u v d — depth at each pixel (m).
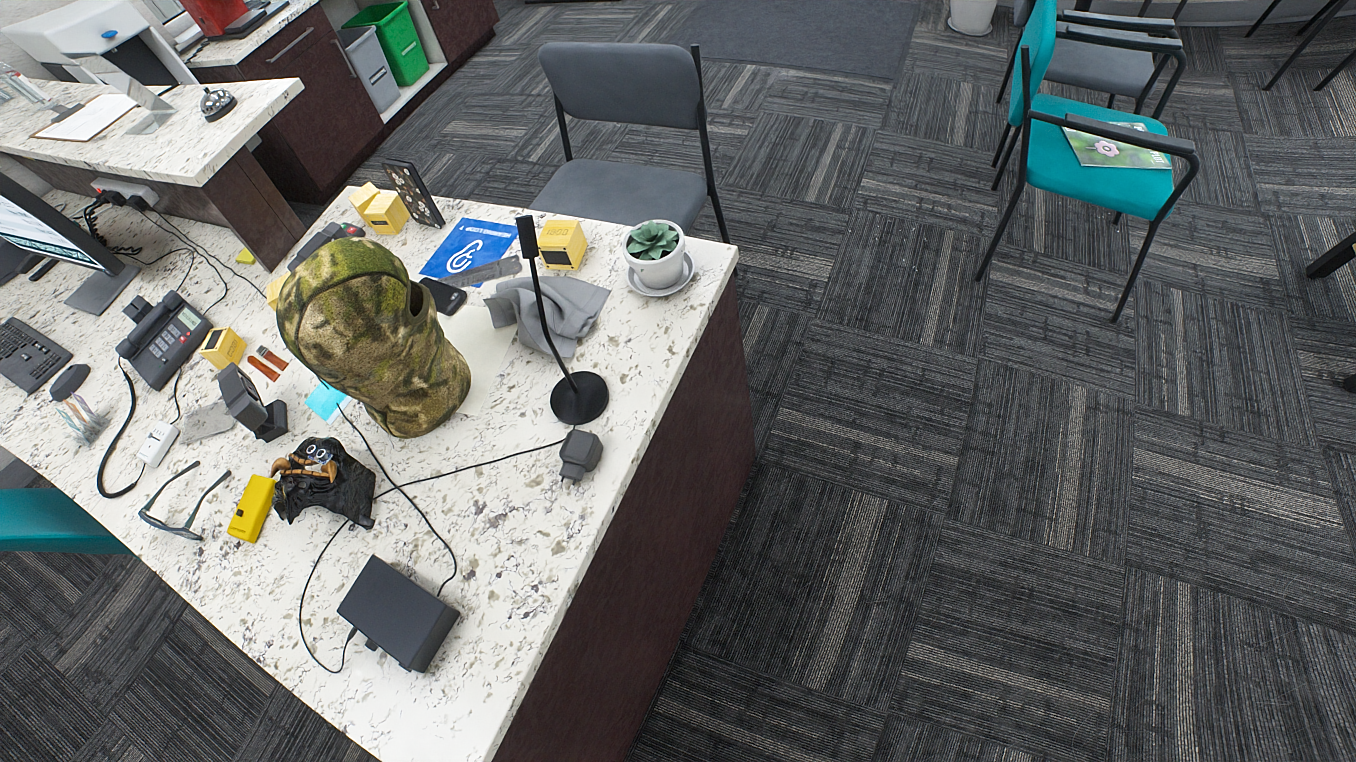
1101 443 1.481
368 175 2.823
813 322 1.873
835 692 1.297
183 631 1.632
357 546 0.881
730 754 1.260
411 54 2.957
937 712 1.221
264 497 0.934
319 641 0.801
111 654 1.626
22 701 1.592
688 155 2.423
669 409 0.972
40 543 1.029
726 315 1.118
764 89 2.612
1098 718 1.129
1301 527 1.250
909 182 2.143
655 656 1.282
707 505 1.334
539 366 1.009
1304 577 1.195
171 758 1.417
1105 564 1.309
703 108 1.507
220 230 1.490
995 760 1.133
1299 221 1.748
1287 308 1.577
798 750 1.238
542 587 0.803
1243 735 1.065
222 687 1.512
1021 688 1.205
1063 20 1.558
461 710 0.723
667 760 1.274
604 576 0.900
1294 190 1.825
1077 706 1.153
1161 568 1.268
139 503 1.006
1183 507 1.333
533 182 2.504
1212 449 1.395
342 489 0.874
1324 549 1.219
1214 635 1.165
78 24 1.725
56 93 1.615
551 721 0.852
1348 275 1.604
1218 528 1.285
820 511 1.549
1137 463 1.426
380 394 0.869
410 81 3.026
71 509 1.283
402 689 0.747
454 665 0.758
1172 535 1.303
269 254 1.293
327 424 1.024
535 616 0.782
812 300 1.920
